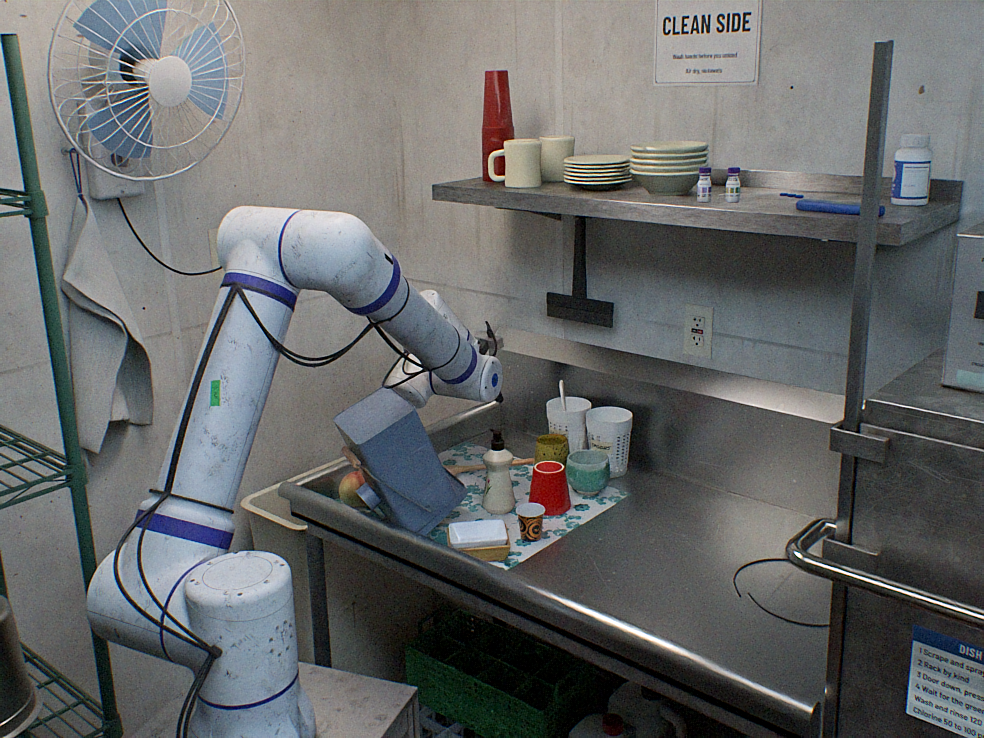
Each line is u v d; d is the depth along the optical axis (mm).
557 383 2504
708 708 1553
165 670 2491
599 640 1668
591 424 2294
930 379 1364
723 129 2107
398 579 2653
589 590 1841
